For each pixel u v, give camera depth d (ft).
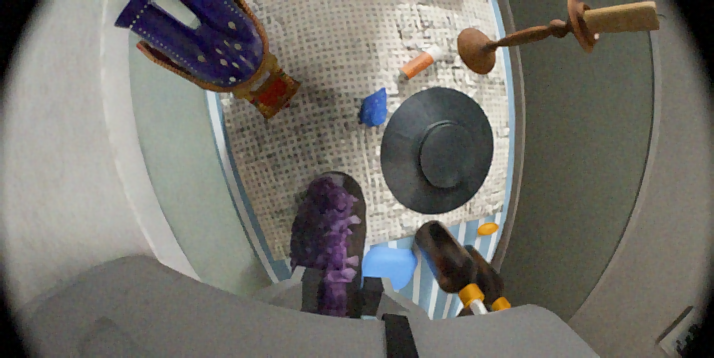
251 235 0.751
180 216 0.556
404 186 0.719
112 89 0.230
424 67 0.543
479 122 0.652
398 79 0.590
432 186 0.722
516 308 0.202
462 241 0.864
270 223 0.733
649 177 0.701
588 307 1.614
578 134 1.948
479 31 0.507
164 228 0.448
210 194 0.776
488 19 0.499
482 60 0.536
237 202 0.695
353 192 0.525
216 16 0.167
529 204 3.544
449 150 0.652
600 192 1.643
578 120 1.875
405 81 0.594
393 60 0.565
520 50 2.612
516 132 3.556
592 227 1.819
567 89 1.904
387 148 0.666
